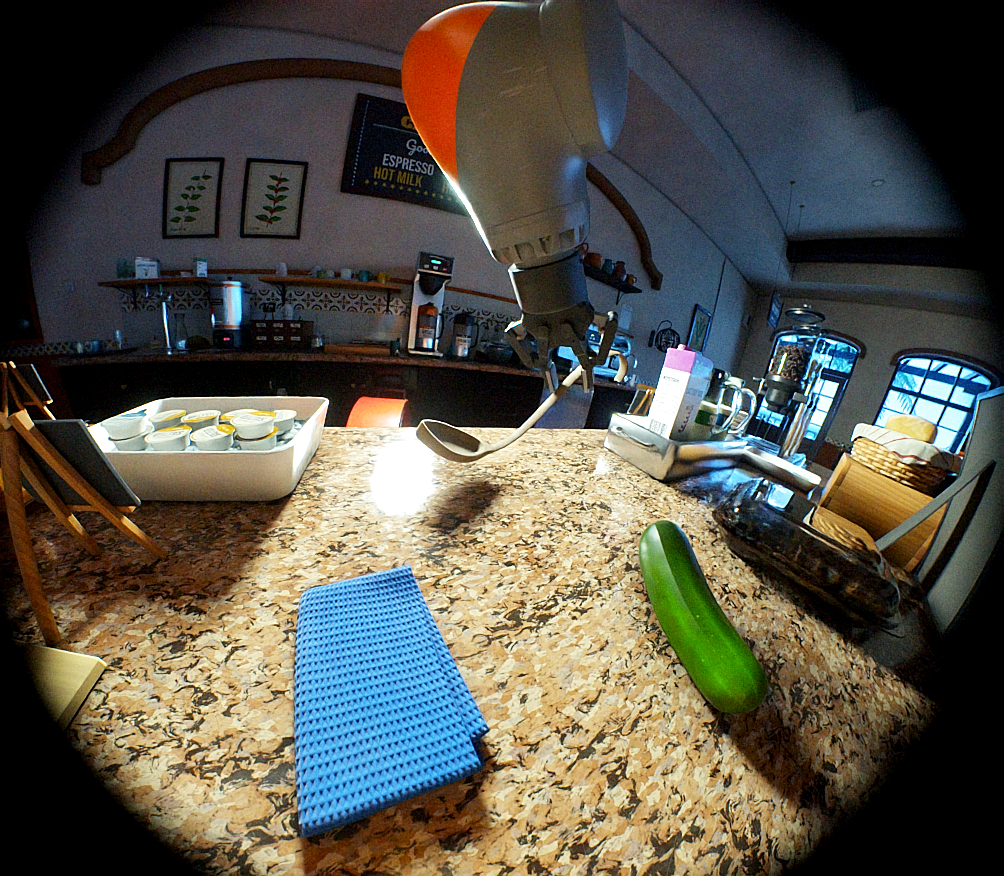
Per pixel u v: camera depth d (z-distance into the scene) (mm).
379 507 236
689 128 1281
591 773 70
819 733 60
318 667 90
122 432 137
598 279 2466
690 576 143
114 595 75
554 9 53
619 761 74
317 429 285
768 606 156
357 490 253
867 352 2278
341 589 135
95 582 73
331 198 1397
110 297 917
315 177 1280
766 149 1322
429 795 59
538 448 447
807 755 53
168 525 137
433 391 1730
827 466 2963
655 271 2629
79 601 59
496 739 84
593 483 353
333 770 55
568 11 51
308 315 1695
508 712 97
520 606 162
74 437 58
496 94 89
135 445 150
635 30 791
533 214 154
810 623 132
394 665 103
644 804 56
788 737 65
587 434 574
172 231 991
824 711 70
